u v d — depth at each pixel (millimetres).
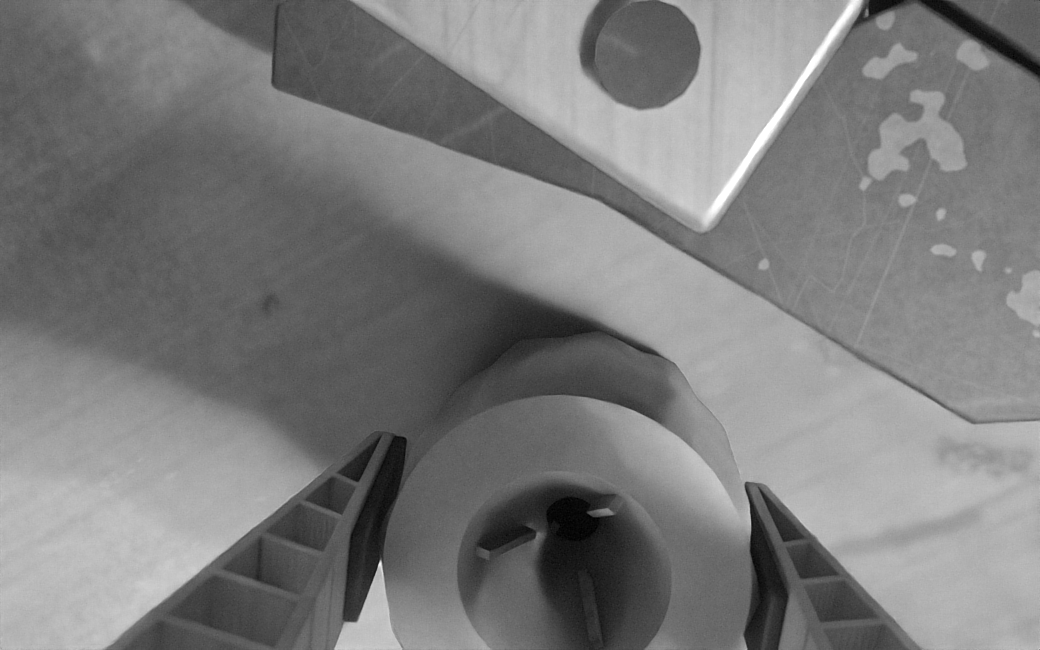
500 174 162
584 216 161
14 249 172
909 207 112
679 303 162
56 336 174
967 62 109
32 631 183
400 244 165
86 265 171
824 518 164
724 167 108
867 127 111
